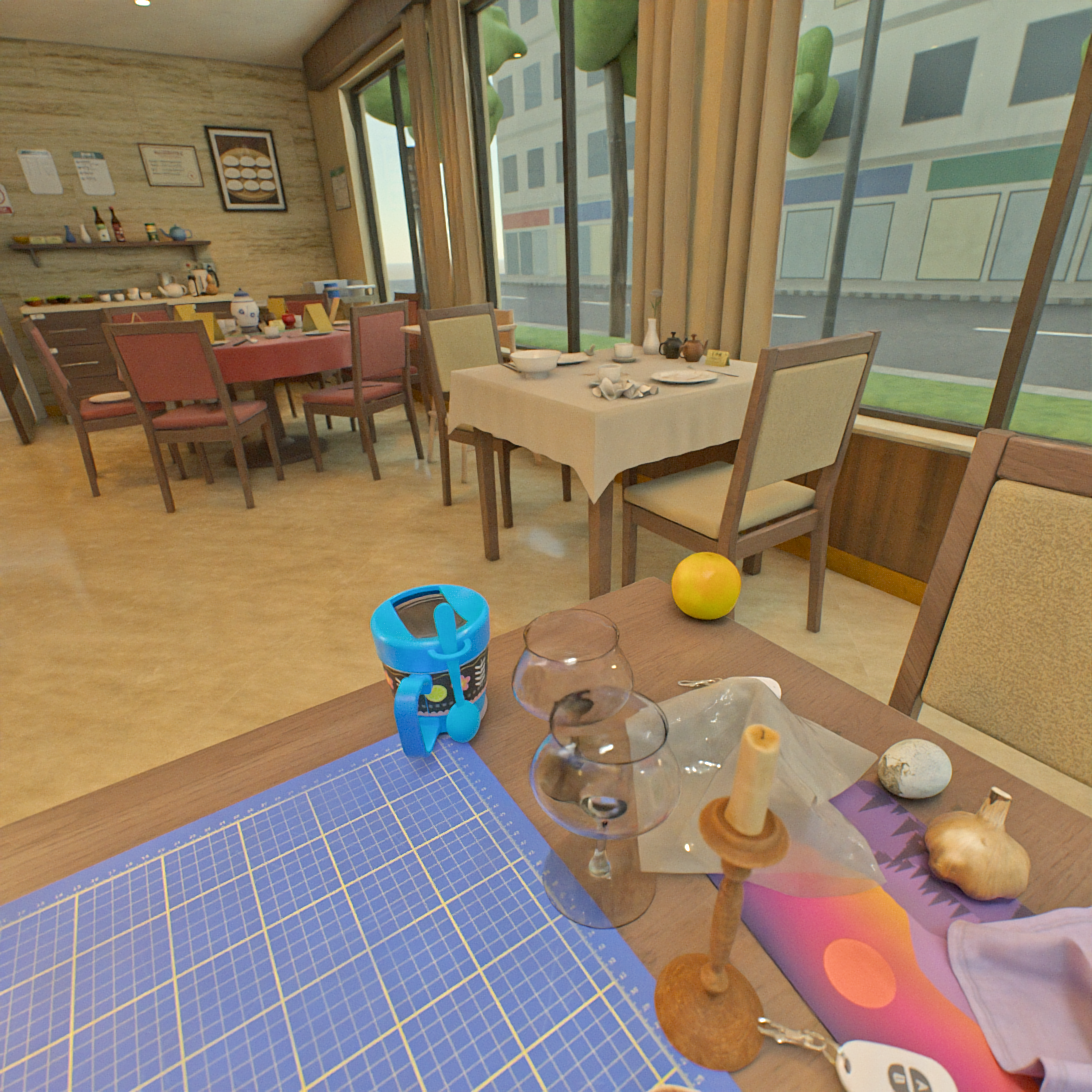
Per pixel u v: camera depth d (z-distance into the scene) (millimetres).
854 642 1921
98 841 458
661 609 722
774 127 2006
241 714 1724
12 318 5062
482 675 535
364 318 3175
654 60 2293
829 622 2027
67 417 5102
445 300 4270
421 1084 314
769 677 601
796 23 1889
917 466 1974
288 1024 341
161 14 4240
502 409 1994
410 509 3077
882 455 2060
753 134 2085
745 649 644
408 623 525
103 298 4991
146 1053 331
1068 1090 280
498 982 356
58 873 435
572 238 3263
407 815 465
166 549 2756
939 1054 317
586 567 2445
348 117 5124
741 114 2061
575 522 2851
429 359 2780
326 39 4673
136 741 1642
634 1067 316
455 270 4007
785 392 1456
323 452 4052
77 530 2999
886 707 556
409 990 354
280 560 2608
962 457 1855
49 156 4861
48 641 2105
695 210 2430
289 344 3277
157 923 396
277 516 3062
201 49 4949
